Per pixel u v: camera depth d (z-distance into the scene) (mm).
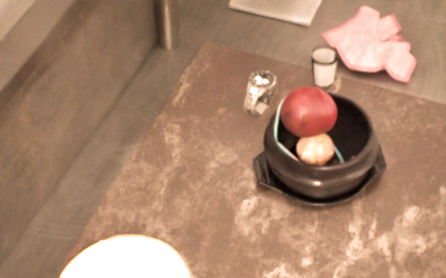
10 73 1270
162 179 1574
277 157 1493
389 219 1501
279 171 1490
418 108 1676
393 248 1460
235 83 1735
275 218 1509
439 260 1442
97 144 1638
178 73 1762
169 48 1806
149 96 1720
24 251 1479
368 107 1681
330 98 1527
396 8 1880
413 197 1531
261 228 1495
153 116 1683
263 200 1536
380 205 1522
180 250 1469
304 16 1853
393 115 1665
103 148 1631
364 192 1542
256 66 1767
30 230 1508
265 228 1495
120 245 1395
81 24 1526
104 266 1398
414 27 1837
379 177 1564
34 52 1304
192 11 1892
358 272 1430
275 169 1498
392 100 1692
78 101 1576
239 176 1574
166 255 1382
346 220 1502
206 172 1582
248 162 1596
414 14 1865
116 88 1703
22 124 1422
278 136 1581
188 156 1609
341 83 1727
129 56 1724
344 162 1462
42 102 1464
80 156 1619
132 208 1532
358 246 1465
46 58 1445
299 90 1520
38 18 1352
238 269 1440
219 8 1896
